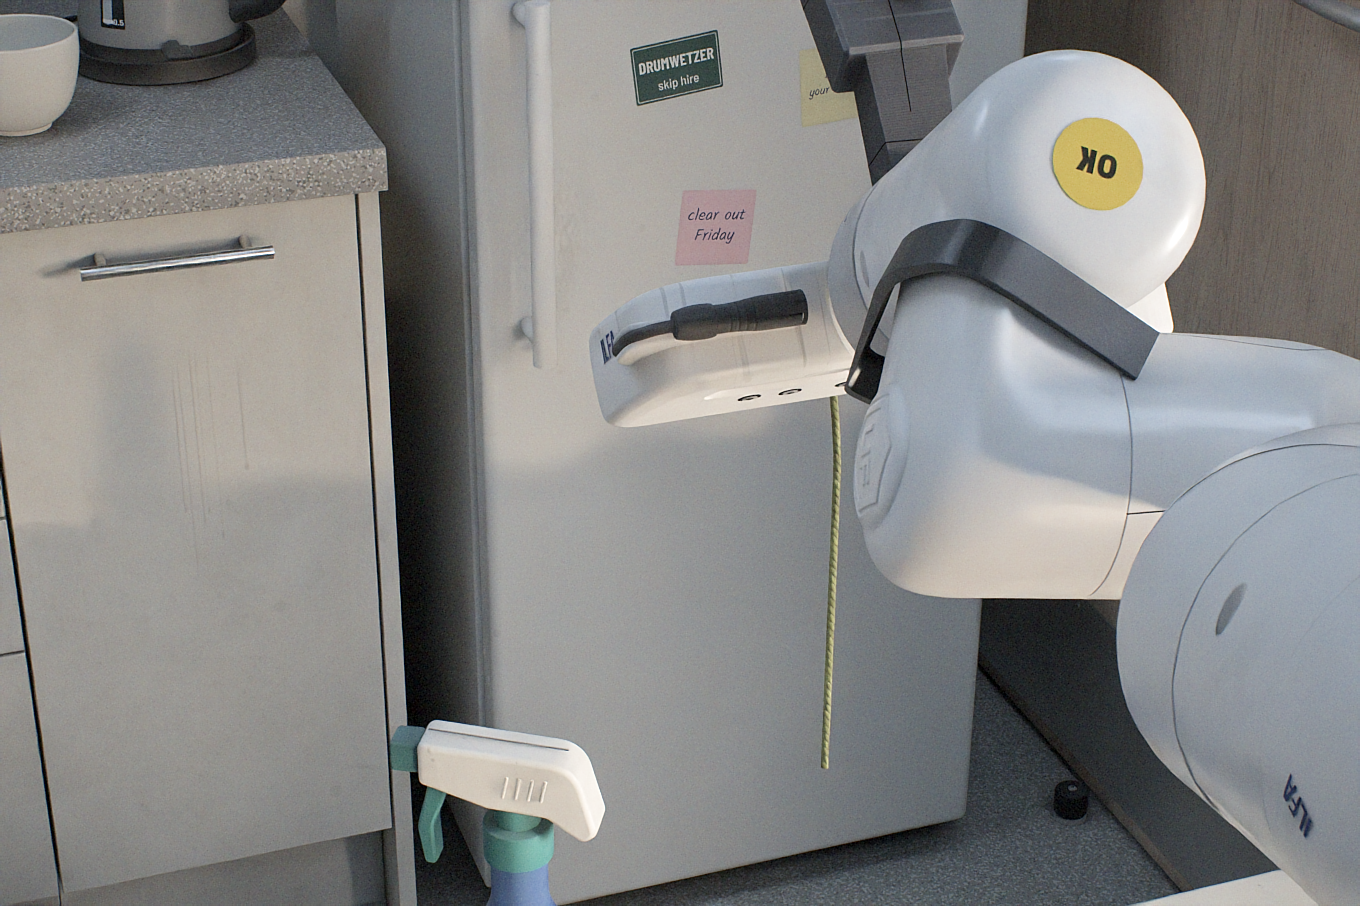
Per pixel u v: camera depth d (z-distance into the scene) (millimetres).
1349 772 398
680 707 2409
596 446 2238
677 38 2082
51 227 1969
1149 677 480
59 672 2198
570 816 1050
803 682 2451
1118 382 612
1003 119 619
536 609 2294
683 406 782
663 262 2177
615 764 2411
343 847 2478
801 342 753
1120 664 496
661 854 2485
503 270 2122
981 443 599
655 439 2257
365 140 2060
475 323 2164
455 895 2553
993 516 601
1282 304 2200
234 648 2252
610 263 2158
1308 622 427
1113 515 607
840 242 731
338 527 2235
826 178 2199
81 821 2276
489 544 2251
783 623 2408
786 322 737
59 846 2280
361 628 2293
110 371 2086
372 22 2402
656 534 2306
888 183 691
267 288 2104
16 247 2007
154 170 1985
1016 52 2211
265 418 2159
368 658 2310
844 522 2380
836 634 2439
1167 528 487
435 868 2596
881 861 2616
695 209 2163
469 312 2201
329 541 2238
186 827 2321
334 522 2231
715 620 2376
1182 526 483
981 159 618
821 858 2620
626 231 2149
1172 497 609
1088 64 628
